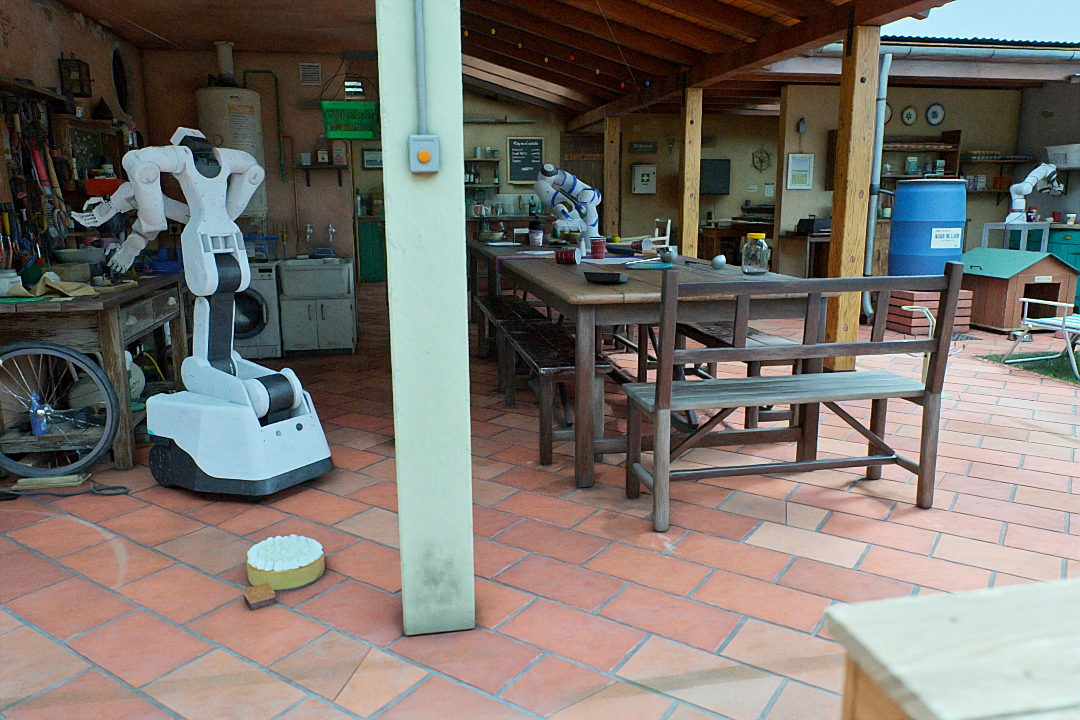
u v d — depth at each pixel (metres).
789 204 8.624
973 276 6.871
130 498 3.107
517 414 4.280
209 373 3.157
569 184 5.301
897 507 2.972
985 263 6.857
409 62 1.829
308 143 6.134
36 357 3.887
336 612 2.243
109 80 5.110
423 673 1.953
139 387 4.238
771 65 6.439
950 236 6.507
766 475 3.322
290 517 2.921
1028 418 4.143
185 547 2.666
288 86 6.027
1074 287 6.614
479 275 9.806
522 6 6.603
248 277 3.210
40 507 3.021
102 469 3.444
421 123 1.844
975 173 8.973
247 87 5.669
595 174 12.015
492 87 11.054
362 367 5.492
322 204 6.243
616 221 9.806
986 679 0.581
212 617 2.220
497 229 9.864
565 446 3.724
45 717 1.792
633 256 4.842
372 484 3.254
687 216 7.266
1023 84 8.550
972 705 0.552
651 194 12.202
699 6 5.594
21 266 3.599
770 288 2.638
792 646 2.059
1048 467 3.396
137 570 2.502
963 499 3.046
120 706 1.830
